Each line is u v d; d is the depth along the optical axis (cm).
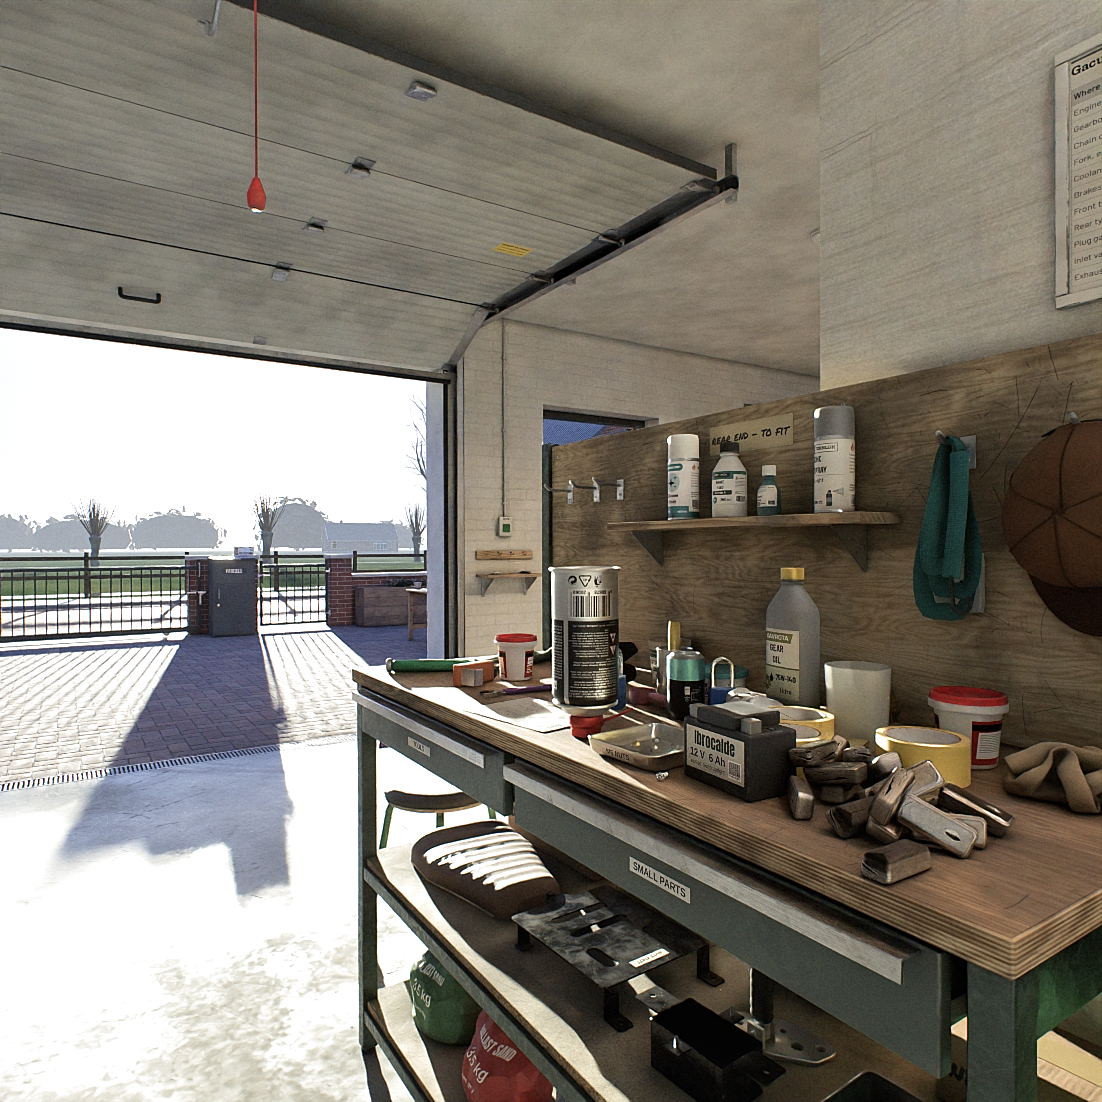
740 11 199.7
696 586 150.3
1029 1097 53.7
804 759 79.4
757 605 137.1
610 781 89.6
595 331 495.7
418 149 241.5
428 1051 151.0
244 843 288.4
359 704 168.2
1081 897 57.9
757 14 200.8
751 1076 89.1
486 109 219.3
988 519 102.9
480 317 405.3
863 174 122.4
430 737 128.0
